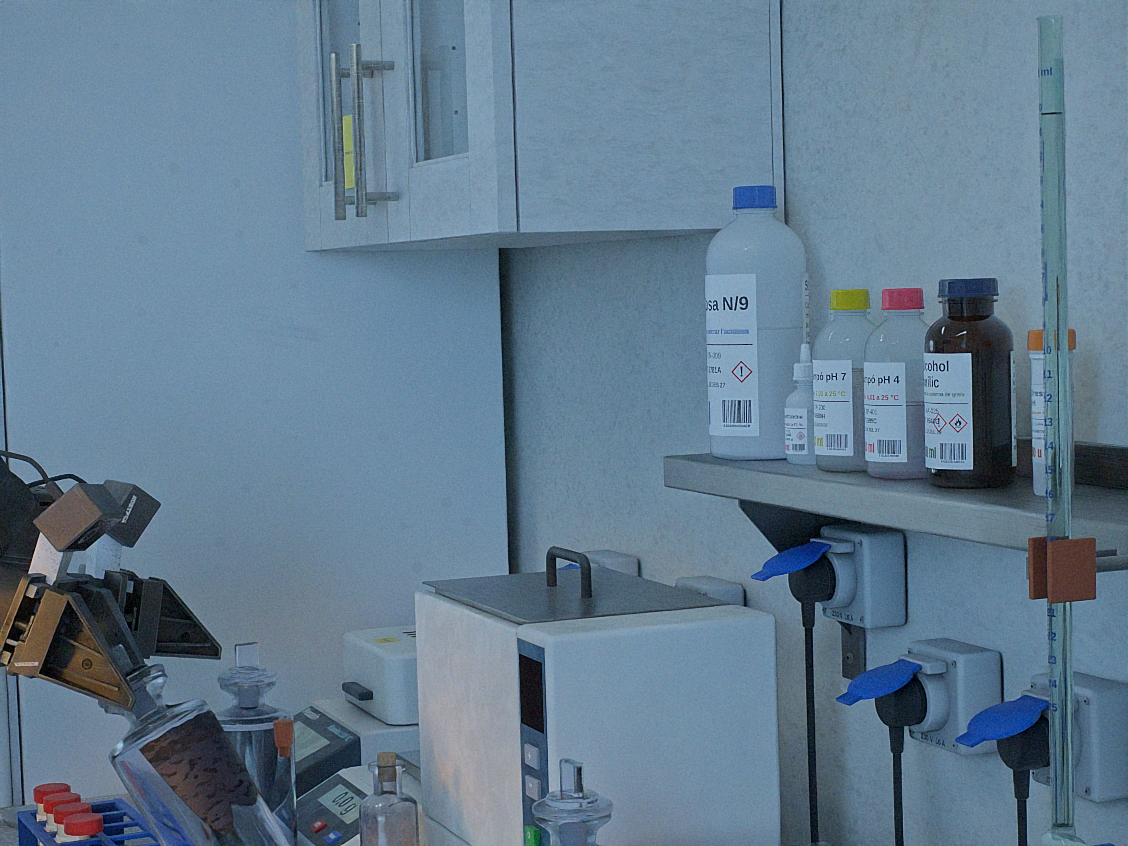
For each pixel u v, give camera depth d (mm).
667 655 1668
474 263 2538
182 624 1835
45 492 1759
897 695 1644
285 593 2471
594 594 1828
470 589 1882
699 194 1907
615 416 2344
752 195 1809
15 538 1745
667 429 2219
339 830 2019
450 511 2543
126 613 1802
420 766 2101
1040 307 1590
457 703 1836
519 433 2623
